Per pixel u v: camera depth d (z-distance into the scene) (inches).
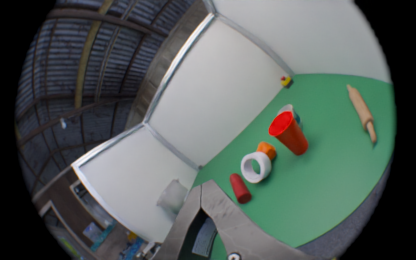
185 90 38.25
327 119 9.69
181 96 39.30
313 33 8.57
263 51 28.20
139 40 51.22
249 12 16.34
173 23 56.19
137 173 30.36
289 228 5.69
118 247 22.65
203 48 32.22
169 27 56.92
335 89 9.70
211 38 30.53
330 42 6.75
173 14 49.98
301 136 10.52
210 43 31.19
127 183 25.80
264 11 12.93
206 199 2.26
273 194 11.00
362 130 3.71
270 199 10.77
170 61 63.14
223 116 38.07
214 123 39.63
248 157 15.54
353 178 3.00
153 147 42.18
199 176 41.21
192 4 48.30
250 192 14.81
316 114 12.24
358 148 3.70
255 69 30.77
